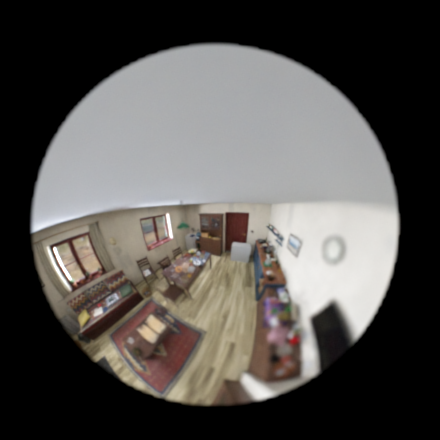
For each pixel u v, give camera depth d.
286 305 0.653
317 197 0.356
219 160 0.177
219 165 0.206
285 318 0.431
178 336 0.598
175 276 1.511
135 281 1.514
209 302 1.486
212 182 0.391
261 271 1.656
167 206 2.843
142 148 0.080
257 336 0.510
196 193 0.726
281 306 0.674
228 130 0.077
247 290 1.754
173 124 0.055
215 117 0.053
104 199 0.245
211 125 0.067
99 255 0.695
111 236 1.074
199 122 0.060
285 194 0.549
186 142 0.100
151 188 0.357
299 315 0.369
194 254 2.391
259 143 0.096
